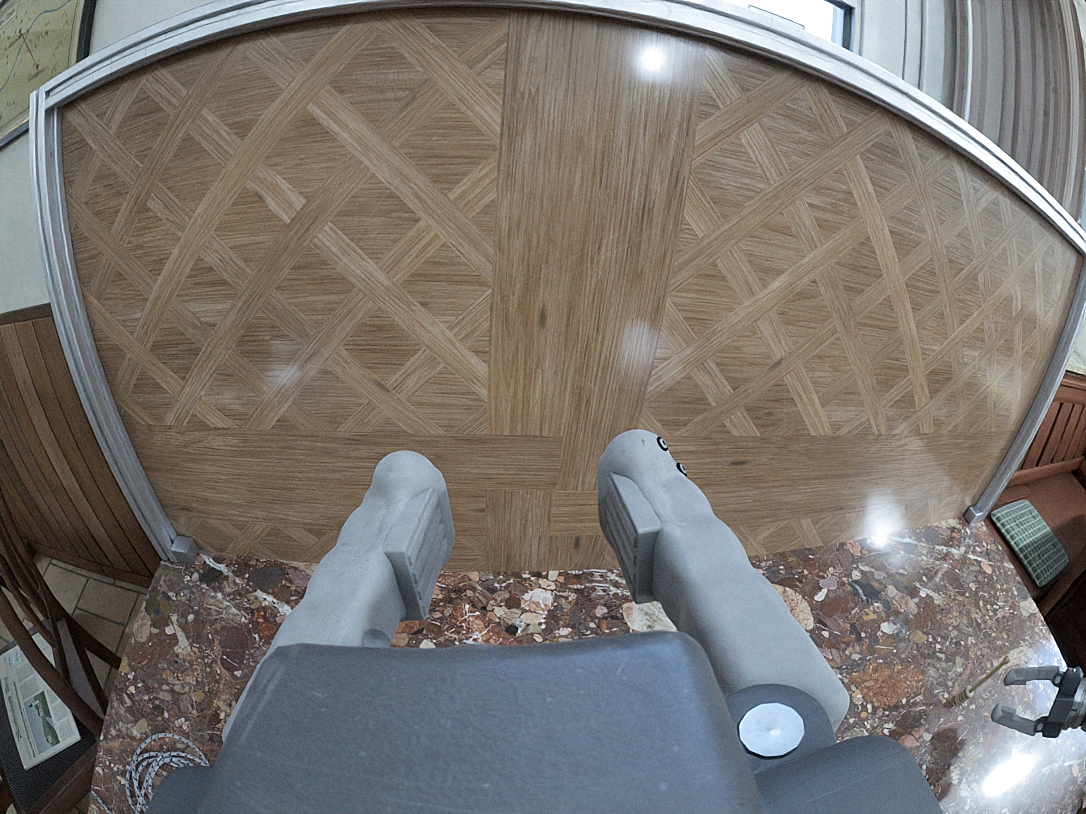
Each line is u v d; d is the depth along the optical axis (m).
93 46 0.349
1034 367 0.484
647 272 0.379
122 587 1.093
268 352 0.387
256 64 0.248
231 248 0.329
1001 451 0.590
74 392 0.715
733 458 0.505
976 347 0.449
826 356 0.439
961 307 0.413
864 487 0.569
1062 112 0.384
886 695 0.413
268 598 0.497
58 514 0.926
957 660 0.429
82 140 0.234
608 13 0.250
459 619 0.517
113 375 0.375
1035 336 0.447
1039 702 0.307
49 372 0.676
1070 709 0.173
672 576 0.091
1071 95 0.327
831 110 0.297
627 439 0.124
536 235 0.355
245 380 0.400
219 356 0.382
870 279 0.391
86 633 0.628
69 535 0.981
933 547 0.620
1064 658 0.852
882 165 0.323
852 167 0.327
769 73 0.283
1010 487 1.096
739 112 0.303
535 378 0.427
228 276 0.342
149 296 0.337
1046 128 0.387
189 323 0.359
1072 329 0.420
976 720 0.337
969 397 0.499
